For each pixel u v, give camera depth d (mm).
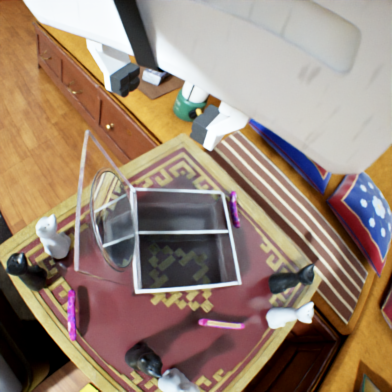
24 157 1074
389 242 807
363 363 621
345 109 64
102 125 1118
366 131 64
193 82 95
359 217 790
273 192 827
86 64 913
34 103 1236
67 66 1064
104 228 280
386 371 630
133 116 904
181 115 837
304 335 889
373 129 62
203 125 128
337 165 83
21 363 458
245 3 58
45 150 1129
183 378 313
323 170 844
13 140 1092
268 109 84
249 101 86
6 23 1533
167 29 79
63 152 1157
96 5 82
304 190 888
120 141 1075
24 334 583
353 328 688
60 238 367
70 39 940
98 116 1083
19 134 1118
